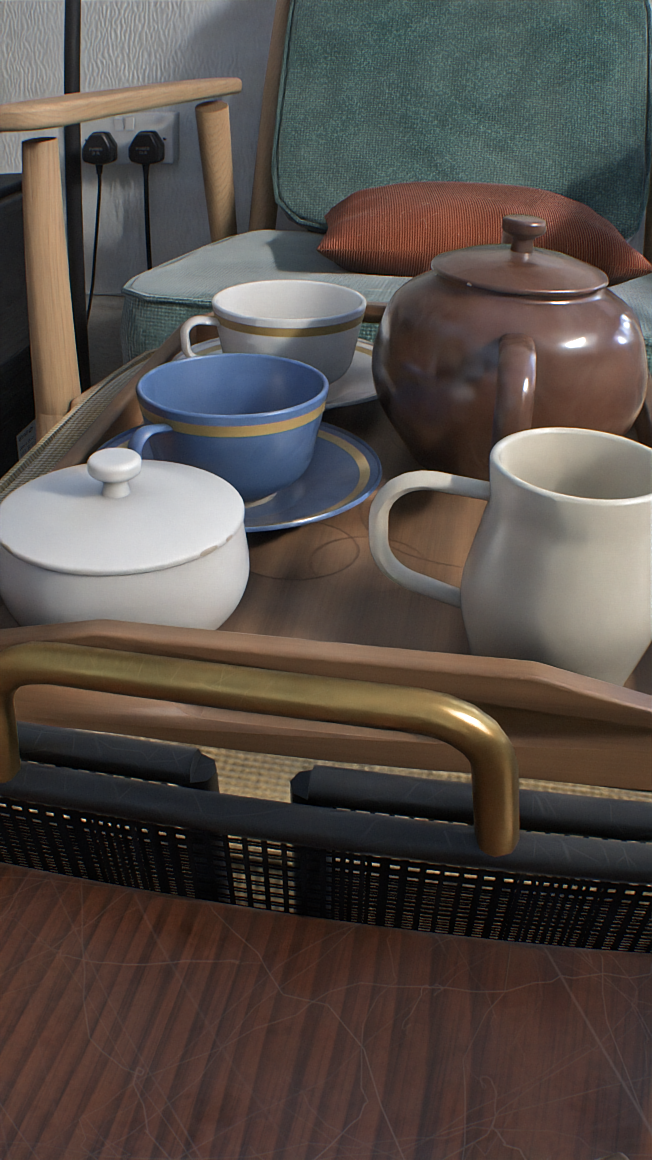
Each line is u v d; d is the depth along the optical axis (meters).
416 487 0.400
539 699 0.370
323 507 0.523
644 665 0.444
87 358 1.568
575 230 0.976
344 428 0.642
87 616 0.400
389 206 1.004
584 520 0.367
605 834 0.220
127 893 0.239
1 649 0.394
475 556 0.407
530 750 0.383
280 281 0.682
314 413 0.512
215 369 0.562
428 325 0.526
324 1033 0.207
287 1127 0.187
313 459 0.577
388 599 0.484
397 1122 0.188
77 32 1.284
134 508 0.415
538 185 1.235
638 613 0.389
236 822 0.221
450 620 0.470
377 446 0.621
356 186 1.271
